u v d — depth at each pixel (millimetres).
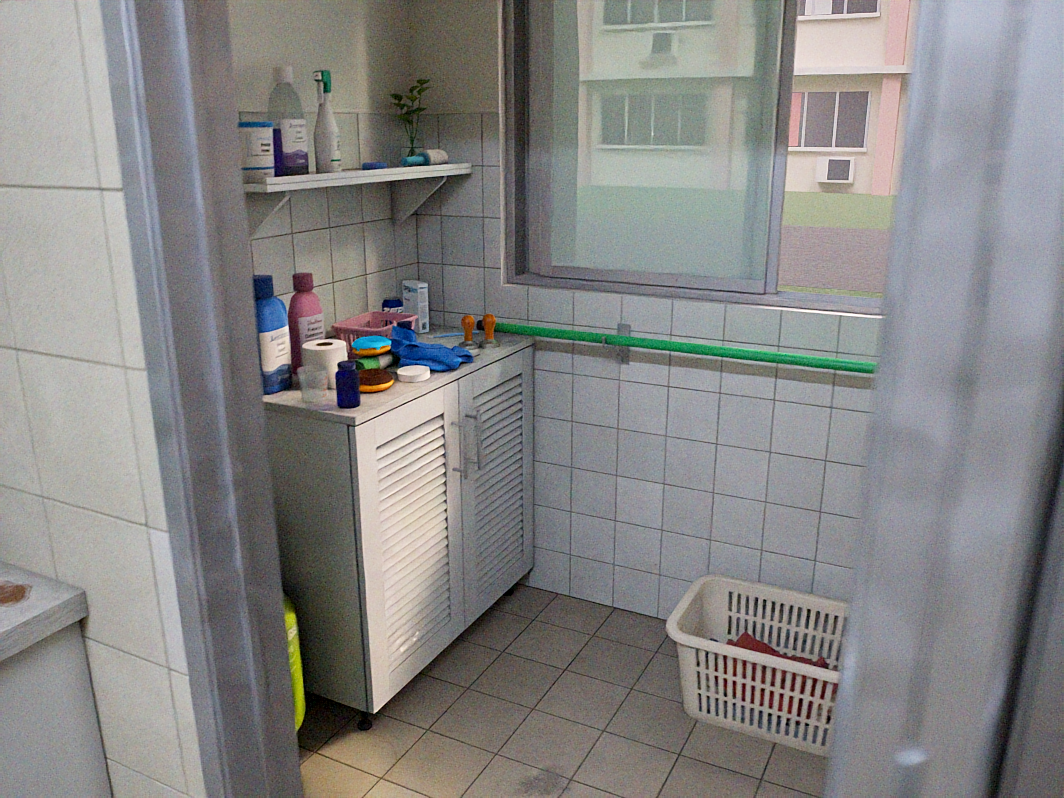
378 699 2189
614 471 2708
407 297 2732
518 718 2309
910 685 329
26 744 1149
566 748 2196
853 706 341
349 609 2120
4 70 981
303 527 2116
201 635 1072
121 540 1112
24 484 1179
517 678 2477
